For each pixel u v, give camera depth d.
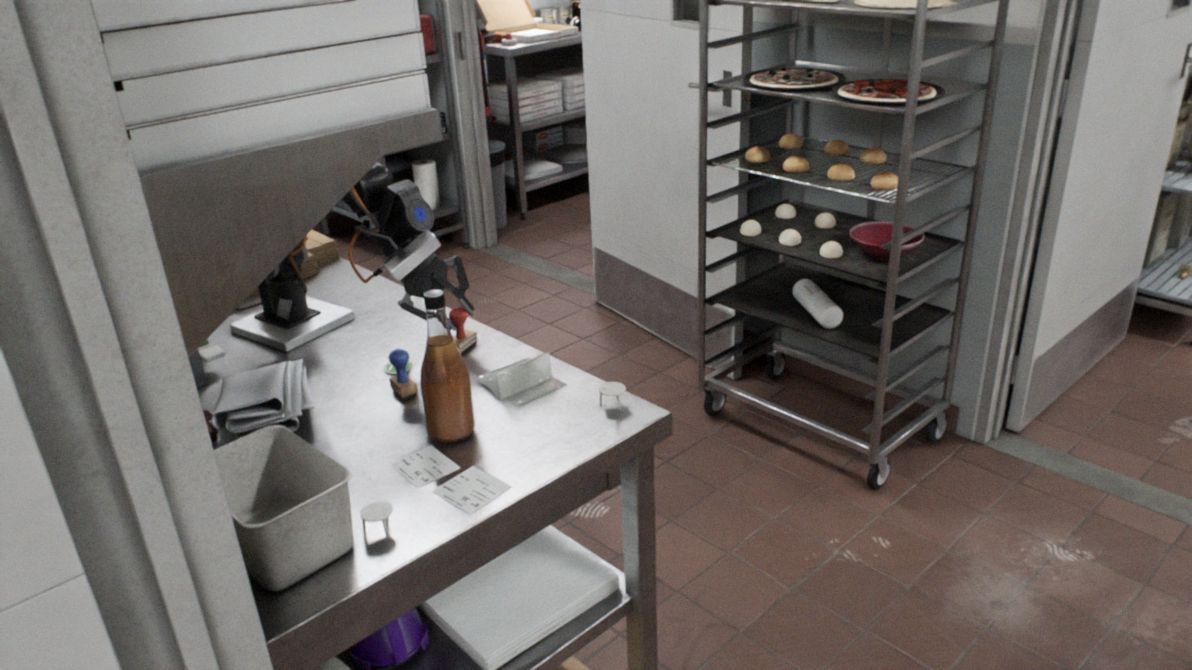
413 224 1.458
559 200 5.263
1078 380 3.215
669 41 3.067
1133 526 2.509
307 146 0.907
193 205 0.895
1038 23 2.353
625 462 1.372
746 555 2.471
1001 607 2.259
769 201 3.174
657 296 3.559
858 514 2.606
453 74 4.255
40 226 0.623
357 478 1.292
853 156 2.678
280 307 1.703
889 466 2.696
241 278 0.952
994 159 2.555
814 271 3.042
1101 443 2.866
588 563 1.592
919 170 2.540
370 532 1.183
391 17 0.944
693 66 3.001
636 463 1.420
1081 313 3.005
